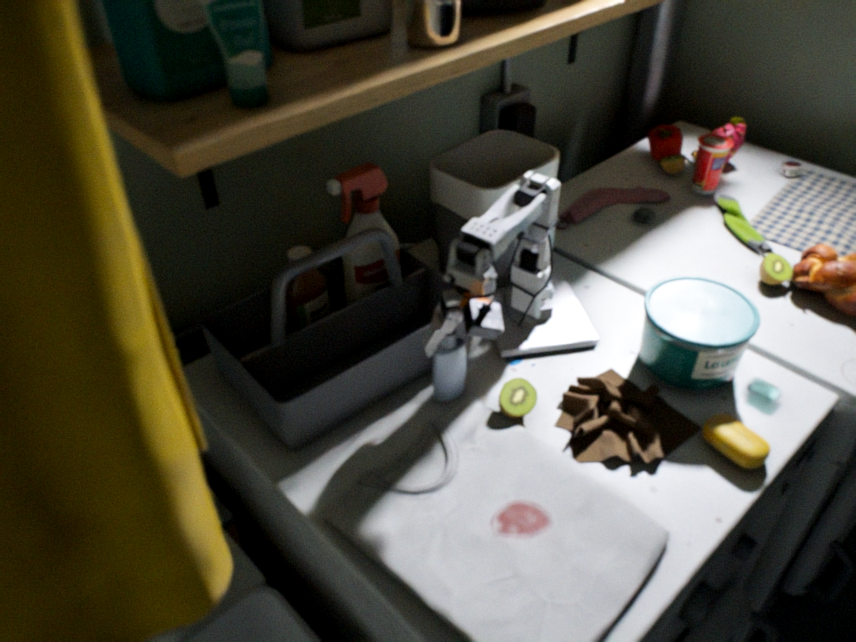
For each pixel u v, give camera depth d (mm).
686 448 944
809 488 1159
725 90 1791
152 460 454
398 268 1057
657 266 1283
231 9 688
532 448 928
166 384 456
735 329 975
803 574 1357
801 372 1073
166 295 1149
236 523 1169
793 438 957
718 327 979
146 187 1039
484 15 990
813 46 1597
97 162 355
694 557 818
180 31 721
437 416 993
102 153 357
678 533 843
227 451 994
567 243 1345
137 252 418
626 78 1833
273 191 1205
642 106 1790
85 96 338
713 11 1724
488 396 1023
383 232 999
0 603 423
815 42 1590
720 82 1791
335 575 874
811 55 1608
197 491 513
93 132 348
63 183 341
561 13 994
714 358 972
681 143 1559
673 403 1009
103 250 373
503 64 1435
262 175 1174
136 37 709
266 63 813
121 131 736
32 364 388
